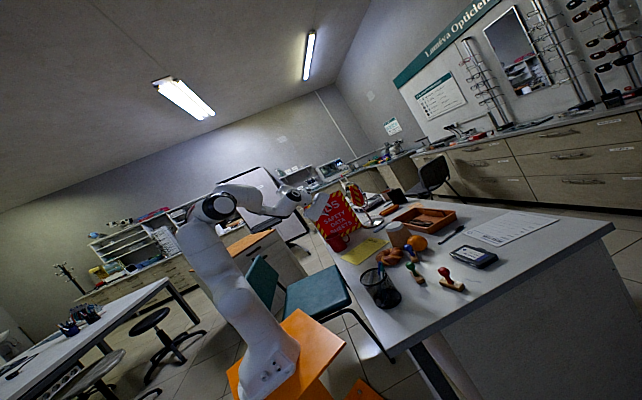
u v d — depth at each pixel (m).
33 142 2.399
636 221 1.281
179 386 1.575
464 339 0.514
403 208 1.294
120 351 1.521
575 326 0.560
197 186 4.228
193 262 0.615
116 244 4.054
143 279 3.597
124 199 4.053
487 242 0.663
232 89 3.091
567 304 0.554
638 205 1.236
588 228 0.551
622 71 1.230
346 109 4.599
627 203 1.273
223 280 0.661
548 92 1.569
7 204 3.583
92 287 4.027
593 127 1.210
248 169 4.354
